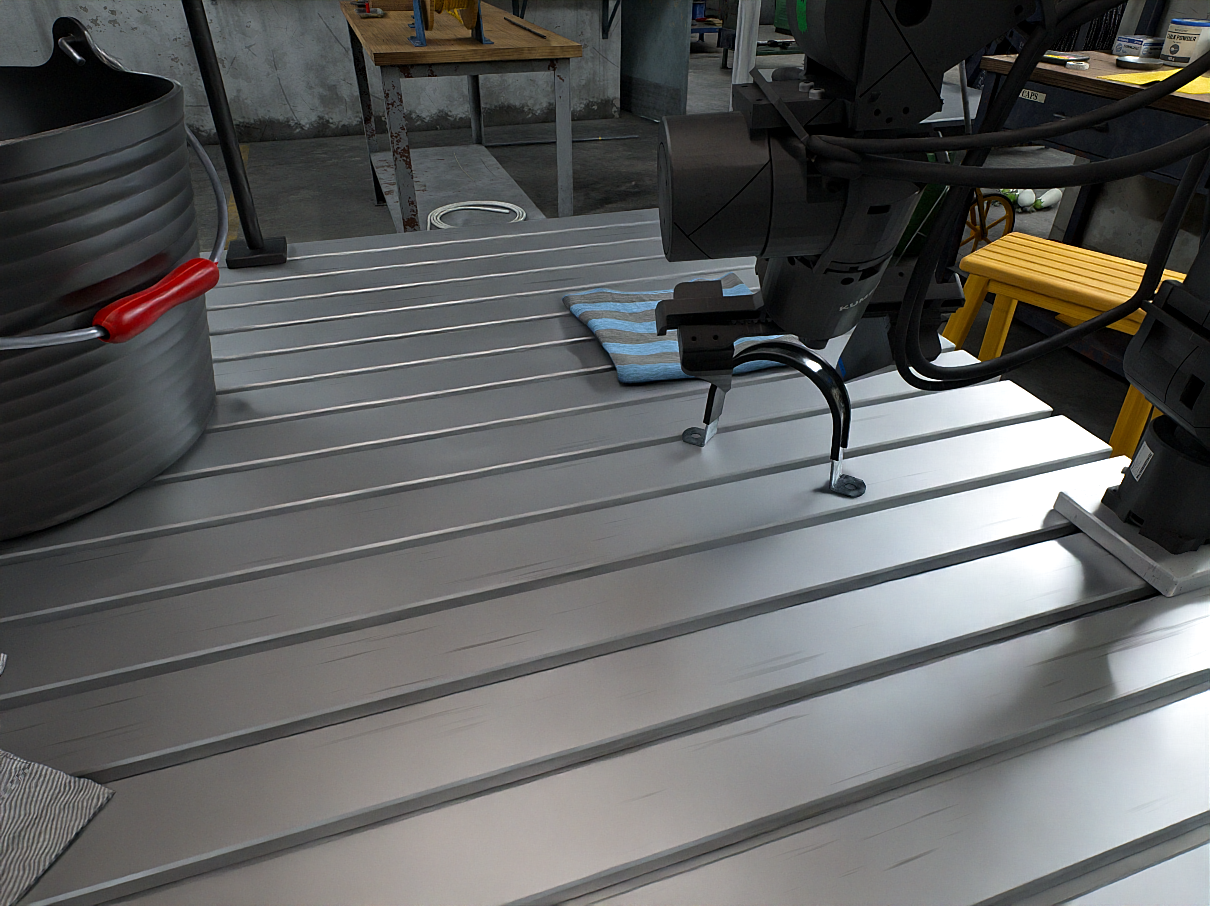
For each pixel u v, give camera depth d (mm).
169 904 300
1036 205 3791
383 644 407
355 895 303
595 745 360
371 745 358
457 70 2233
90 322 431
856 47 289
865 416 598
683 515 498
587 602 434
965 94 2670
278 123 4786
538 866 313
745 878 310
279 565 458
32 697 384
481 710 374
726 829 326
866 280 370
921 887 308
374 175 3744
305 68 4677
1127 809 335
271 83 4660
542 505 505
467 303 775
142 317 434
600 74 5264
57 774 341
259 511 499
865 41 283
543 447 560
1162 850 333
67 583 442
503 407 605
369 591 439
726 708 379
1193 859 318
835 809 347
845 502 510
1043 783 345
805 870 313
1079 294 1472
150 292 446
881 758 355
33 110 578
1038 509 506
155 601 431
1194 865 316
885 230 336
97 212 411
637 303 754
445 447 559
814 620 424
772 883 308
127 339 430
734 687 387
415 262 855
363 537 477
